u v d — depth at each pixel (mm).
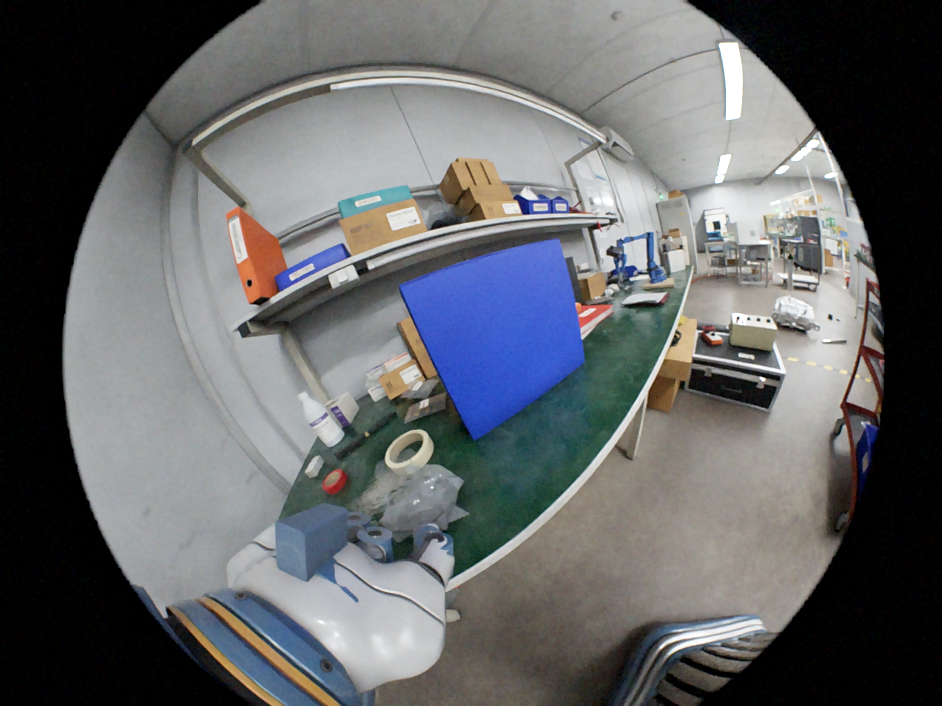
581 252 1376
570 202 1246
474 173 605
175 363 251
